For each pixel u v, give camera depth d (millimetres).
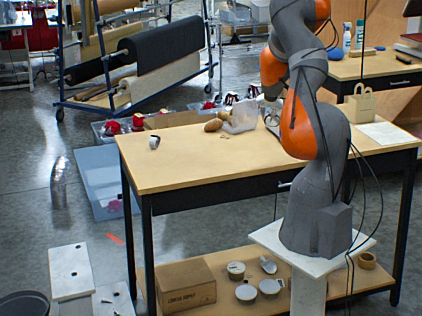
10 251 3669
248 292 2888
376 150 2679
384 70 4170
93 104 5748
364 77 4077
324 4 1882
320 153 1761
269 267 3158
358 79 4084
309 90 1759
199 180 2402
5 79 7512
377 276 3077
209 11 11928
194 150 2690
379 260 3516
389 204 4179
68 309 2431
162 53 6012
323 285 1966
